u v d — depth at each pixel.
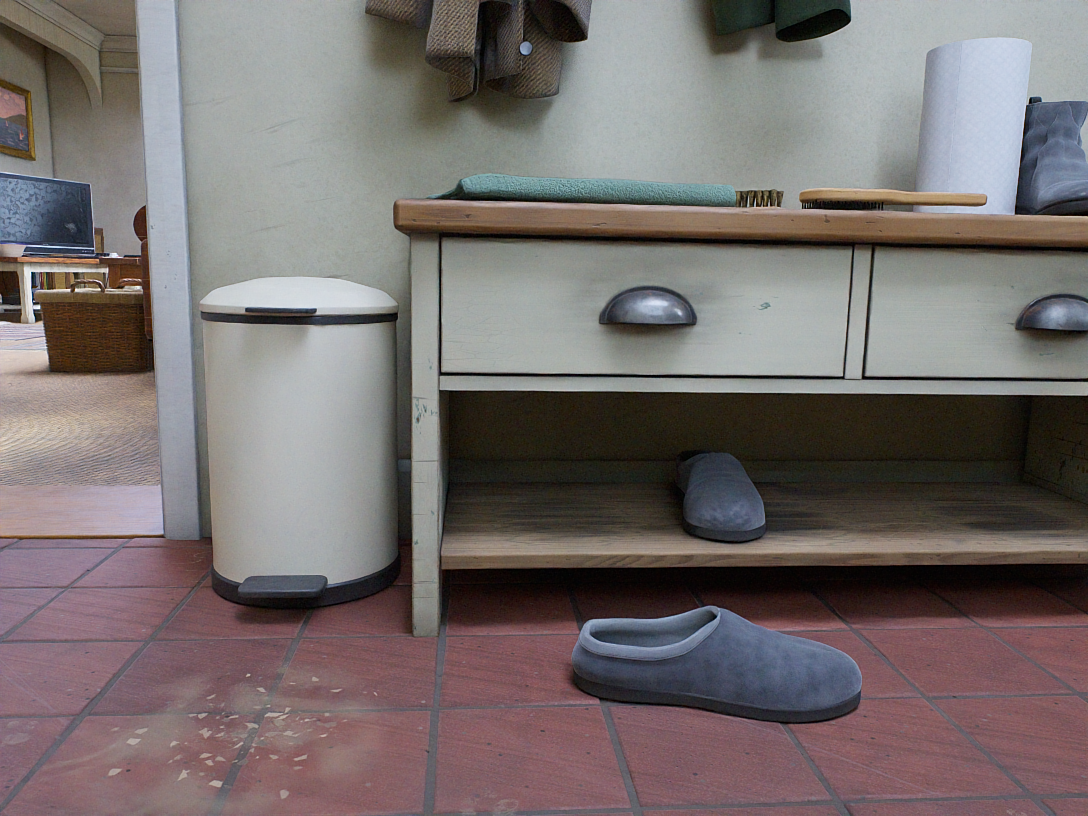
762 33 1.208
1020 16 1.233
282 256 1.205
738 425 1.298
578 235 0.856
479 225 0.838
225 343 0.965
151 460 1.756
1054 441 1.253
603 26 1.189
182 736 0.723
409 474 1.254
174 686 0.809
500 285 0.871
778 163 1.239
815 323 0.904
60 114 8.616
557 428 1.277
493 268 0.868
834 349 0.910
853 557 0.959
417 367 0.880
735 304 0.894
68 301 3.137
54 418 2.219
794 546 0.972
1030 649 0.929
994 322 0.919
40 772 0.667
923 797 0.660
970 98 1.063
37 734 0.721
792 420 1.304
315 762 0.690
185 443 1.223
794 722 0.765
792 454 1.313
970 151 1.071
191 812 0.621
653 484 1.251
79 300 3.141
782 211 0.860
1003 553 0.973
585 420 1.278
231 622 0.958
